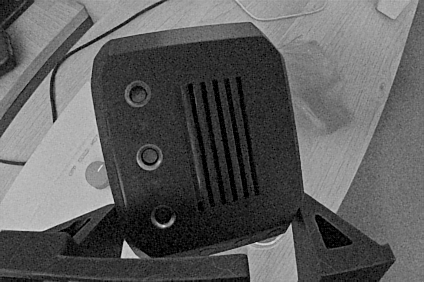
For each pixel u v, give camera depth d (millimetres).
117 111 89
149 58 90
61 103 320
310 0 389
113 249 111
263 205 105
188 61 94
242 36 98
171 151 95
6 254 69
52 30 531
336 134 332
